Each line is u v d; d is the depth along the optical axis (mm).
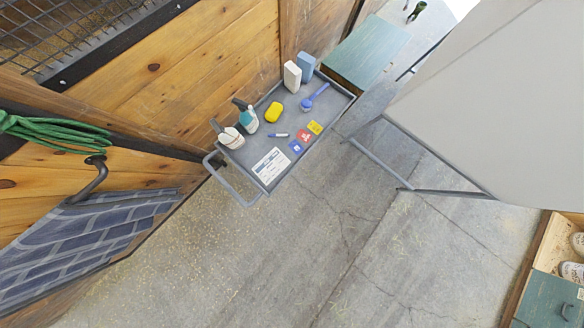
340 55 1277
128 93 566
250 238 1383
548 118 458
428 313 1218
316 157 1589
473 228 1386
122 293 1277
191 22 568
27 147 408
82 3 2138
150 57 544
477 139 637
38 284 606
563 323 975
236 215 1439
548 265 1217
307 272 1305
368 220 1414
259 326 1207
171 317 1229
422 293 1255
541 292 1110
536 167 564
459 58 502
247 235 1390
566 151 480
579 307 970
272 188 739
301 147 793
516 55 418
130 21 457
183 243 1377
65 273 683
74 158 509
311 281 1286
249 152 792
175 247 1369
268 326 1206
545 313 1044
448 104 621
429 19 2128
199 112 910
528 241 1352
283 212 1442
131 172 734
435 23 2105
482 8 779
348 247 1354
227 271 1313
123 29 448
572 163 490
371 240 1368
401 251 1341
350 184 1508
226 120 1188
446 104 626
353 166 1558
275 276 1299
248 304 1247
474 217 1411
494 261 1312
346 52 1286
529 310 1098
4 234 502
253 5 713
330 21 1415
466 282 1273
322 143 1631
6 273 493
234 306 1244
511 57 426
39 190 494
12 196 453
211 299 1259
